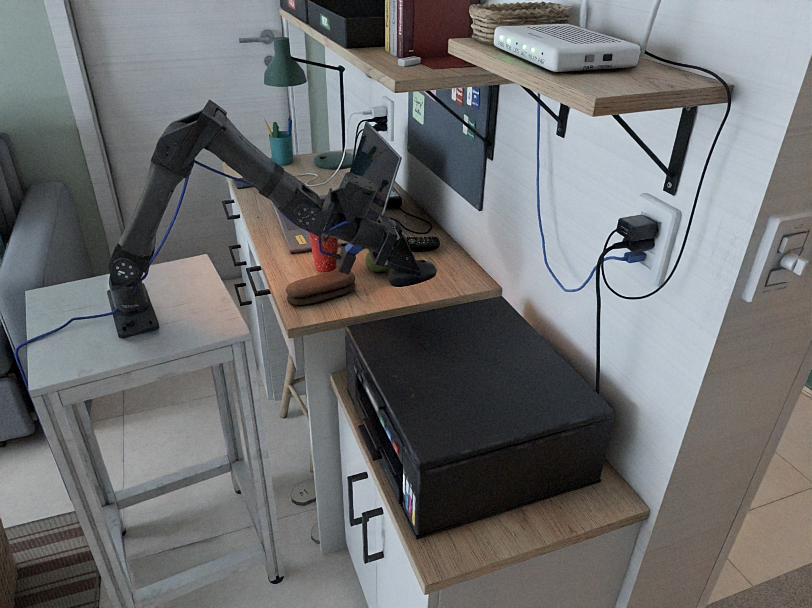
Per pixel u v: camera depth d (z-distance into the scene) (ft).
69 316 4.148
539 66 2.765
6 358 5.980
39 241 6.381
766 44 2.353
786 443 6.798
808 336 3.096
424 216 5.785
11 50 7.090
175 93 8.073
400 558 3.633
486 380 3.562
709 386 3.011
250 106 8.478
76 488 3.960
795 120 2.331
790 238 2.573
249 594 5.247
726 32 2.506
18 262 5.999
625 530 3.579
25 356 5.983
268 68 6.248
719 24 2.530
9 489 6.171
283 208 3.855
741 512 3.814
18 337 5.867
